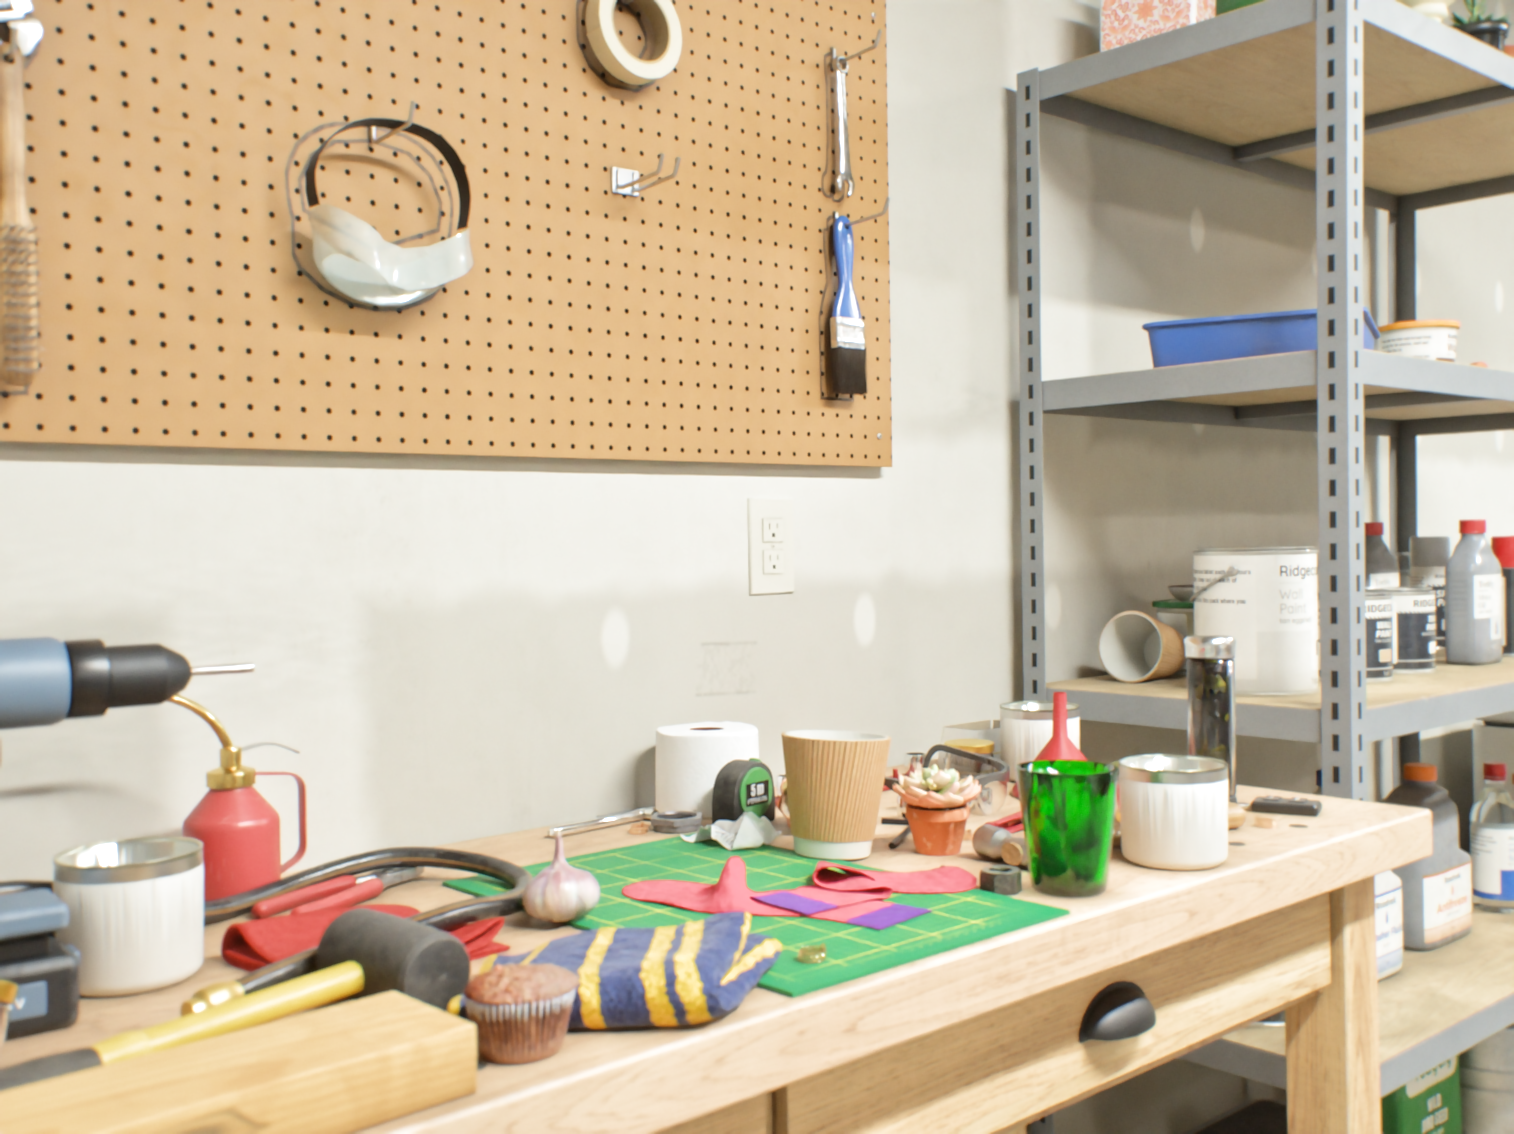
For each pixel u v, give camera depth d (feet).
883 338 6.314
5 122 3.874
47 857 4.140
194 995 3.054
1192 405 7.875
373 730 4.798
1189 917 4.149
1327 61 5.781
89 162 4.141
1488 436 10.687
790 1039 3.115
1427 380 6.224
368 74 4.705
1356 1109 5.116
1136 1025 4.141
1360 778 5.811
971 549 6.827
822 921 3.752
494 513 5.102
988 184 6.904
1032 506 6.866
